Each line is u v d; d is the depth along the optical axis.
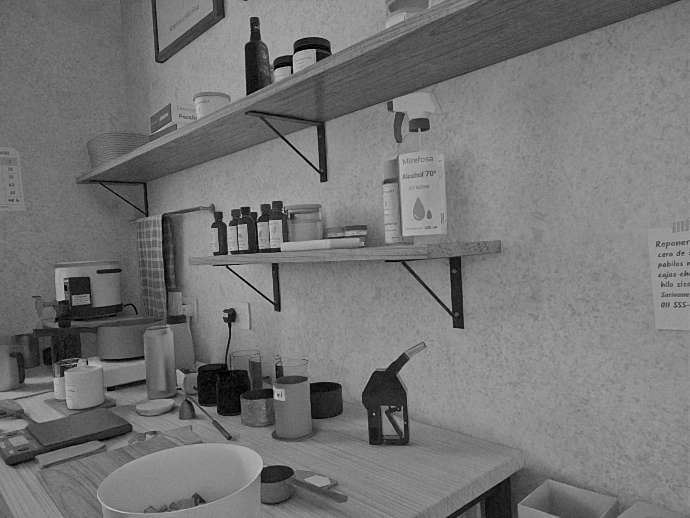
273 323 1.327
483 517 0.888
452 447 0.832
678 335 0.655
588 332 0.737
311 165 1.118
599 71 0.706
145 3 1.794
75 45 1.858
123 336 1.355
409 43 0.716
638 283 0.685
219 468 0.605
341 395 1.034
